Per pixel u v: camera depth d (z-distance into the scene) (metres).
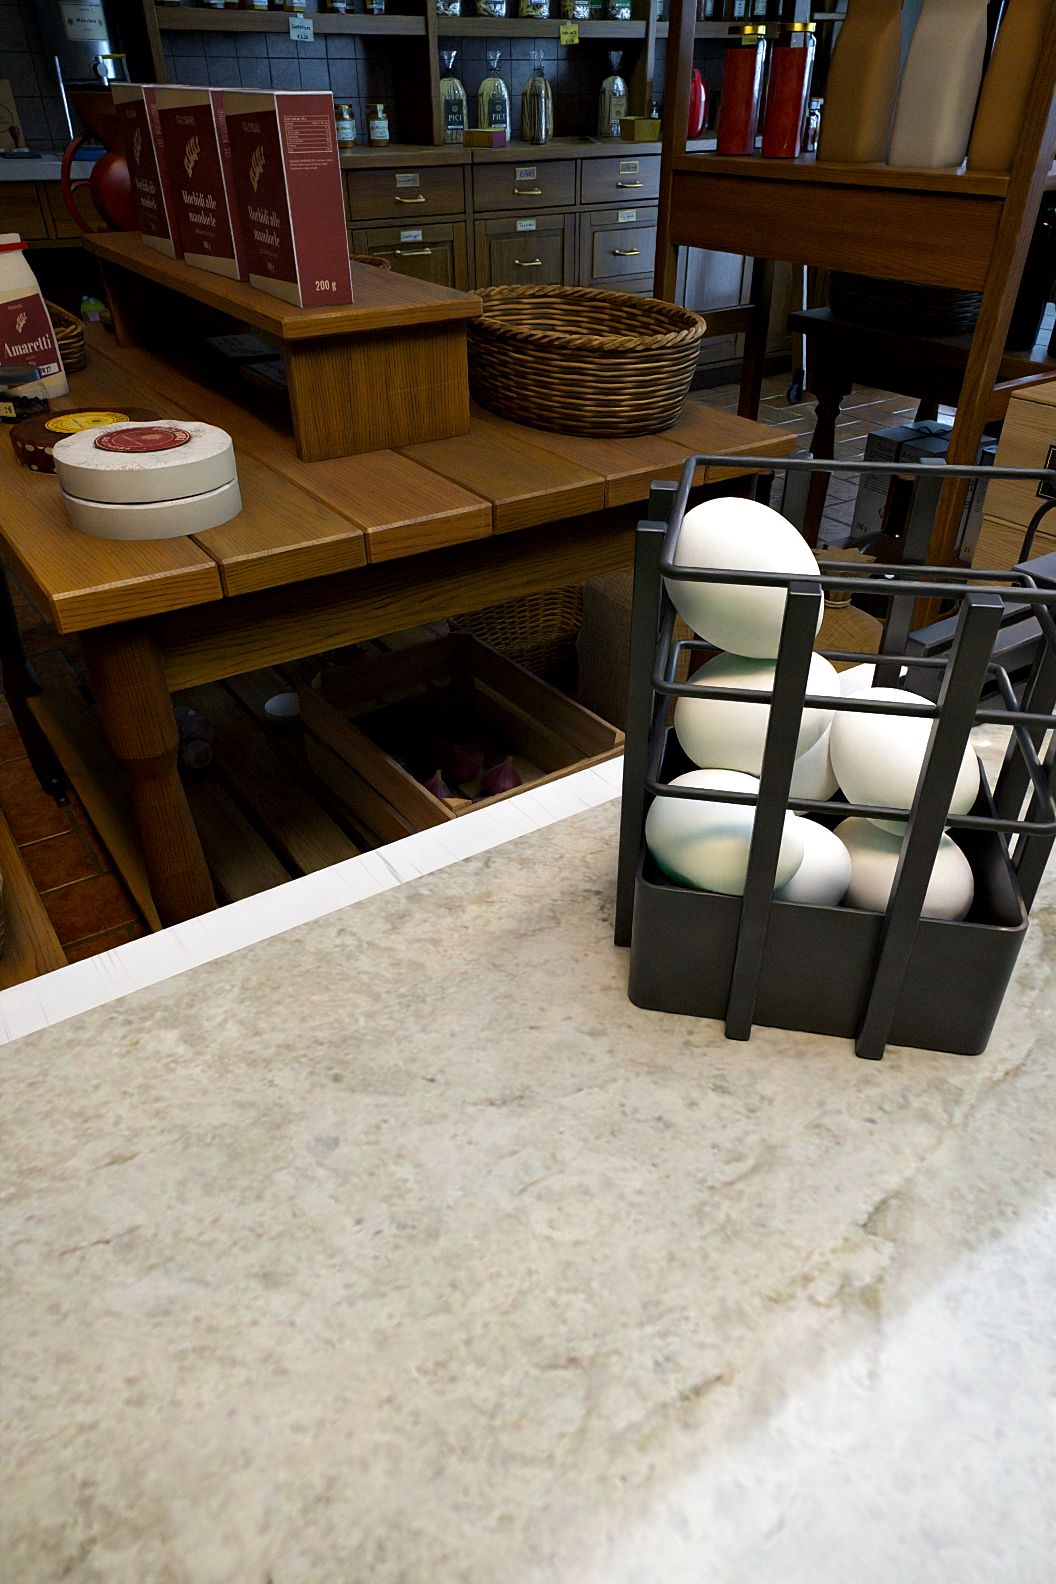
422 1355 0.265
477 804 1.286
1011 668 0.511
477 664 1.689
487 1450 0.248
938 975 0.329
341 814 1.563
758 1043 0.350
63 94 3.033
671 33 1.849
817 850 0.349
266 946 0.390
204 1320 0.273
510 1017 0.360
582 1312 0.274
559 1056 0.345
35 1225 0.296
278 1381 0.261
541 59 3.914
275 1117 0.326
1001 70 1.481
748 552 0.309
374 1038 0.352
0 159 2.901
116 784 1.623
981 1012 0.334
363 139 3.701
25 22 3.072
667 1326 0.271
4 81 3.018
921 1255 0.288
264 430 1.185
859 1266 0.285
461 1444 0.249
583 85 4.046
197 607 0.913
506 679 1.627
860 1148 0.316
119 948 0.394
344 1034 0.354
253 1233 0.293
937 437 2.413
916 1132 0.320
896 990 0.325
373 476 1.049
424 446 1.134
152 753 0.933
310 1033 0.354
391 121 3.725
